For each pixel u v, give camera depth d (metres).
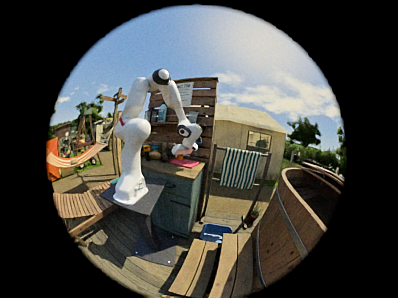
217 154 2.644
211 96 0.885
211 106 0.920
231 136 2.441
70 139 1.887
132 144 0.361
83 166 1.507
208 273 0.296
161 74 0.343
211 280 0.264
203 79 0.877
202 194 1.102
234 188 2.153
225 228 0.920
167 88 0.463
